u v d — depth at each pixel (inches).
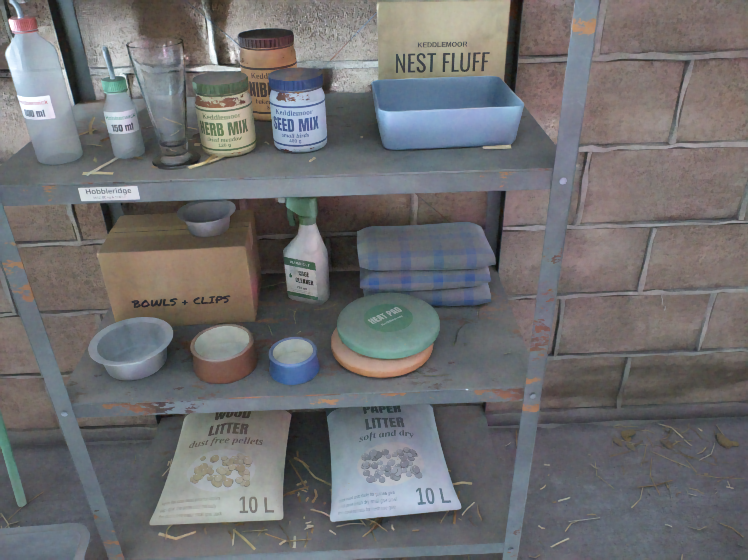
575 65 36.38
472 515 60.51
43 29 52.48
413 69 48.41
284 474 65.12
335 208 61.64
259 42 45.27
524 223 63.10
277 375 49.18
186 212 54.80
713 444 73.87
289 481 64.34
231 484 58.88
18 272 41.88
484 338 53.78
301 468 65.75
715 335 71.09
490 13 46.40
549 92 56.67
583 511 66.35
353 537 58.70
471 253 54.82
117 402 47.94
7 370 70.07
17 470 66.77
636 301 68.42
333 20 52.93
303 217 54.49
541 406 75.55
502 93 46.37
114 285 53.48
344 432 64.05
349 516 57.66
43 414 73.43
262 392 48.53
